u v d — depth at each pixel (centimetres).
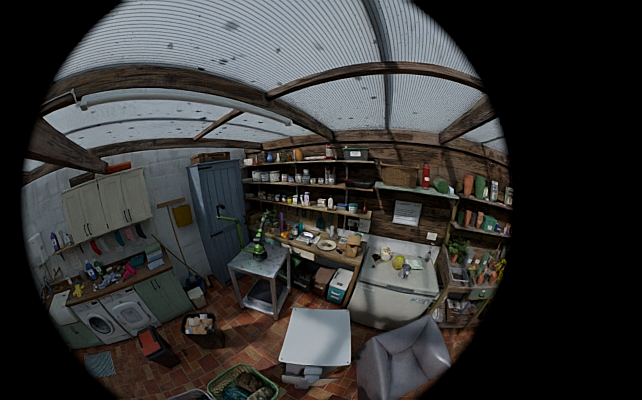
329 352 50.4
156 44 17.9
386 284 91.4
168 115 79.4
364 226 158.9
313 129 118.5
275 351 107.6
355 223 164.5
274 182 218.7
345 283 156.9
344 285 154.1
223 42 28.4
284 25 21.9
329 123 128.3
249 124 135.3
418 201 103.4
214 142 179.3
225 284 212.9
